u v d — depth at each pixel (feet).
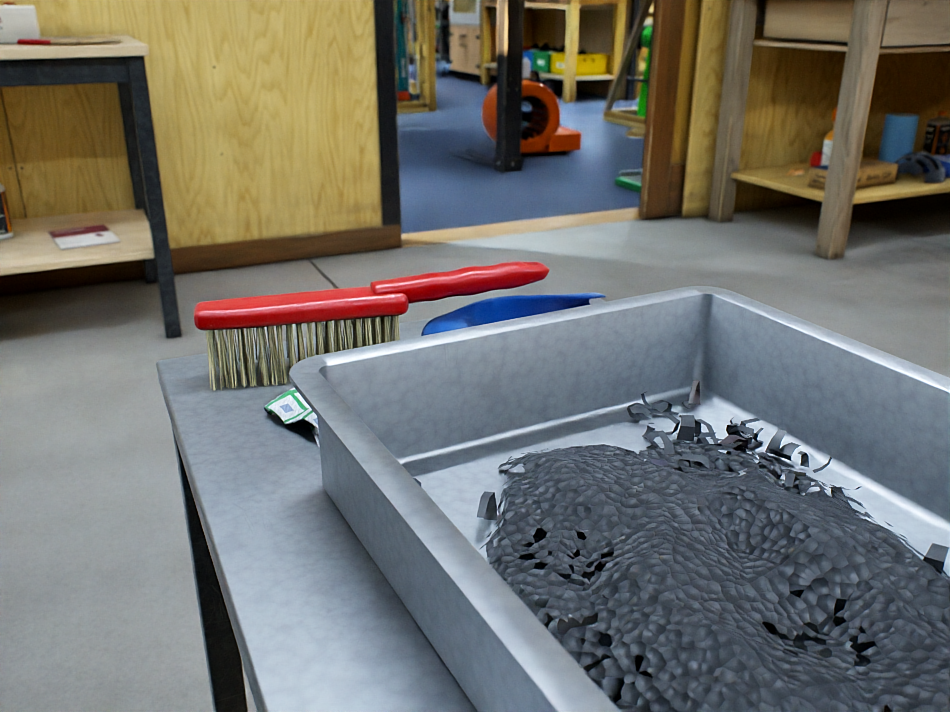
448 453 1.843
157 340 7.591
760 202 12.125
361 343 2.239
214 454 1.864
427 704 1.210
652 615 1.256
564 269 9.522
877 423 1.687
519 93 14.251
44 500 5.204
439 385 1.785
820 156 11.190
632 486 1.563
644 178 11.373
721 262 9.764
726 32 10.918
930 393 1.573
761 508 1.455
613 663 1.206
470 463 1.808
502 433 1.904
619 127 19.488
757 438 1.909
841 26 9.549
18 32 6.757
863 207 12.244
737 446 1.792
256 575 1.478
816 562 1.350
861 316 8.140
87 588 4.436
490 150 16.662
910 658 1.193
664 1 10.506
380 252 10.148
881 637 1.235
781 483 1.665
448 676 1.259
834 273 9.381
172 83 8.729
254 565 1.503
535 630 0.965
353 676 1.260
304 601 1.415
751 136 11.655
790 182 10.630
